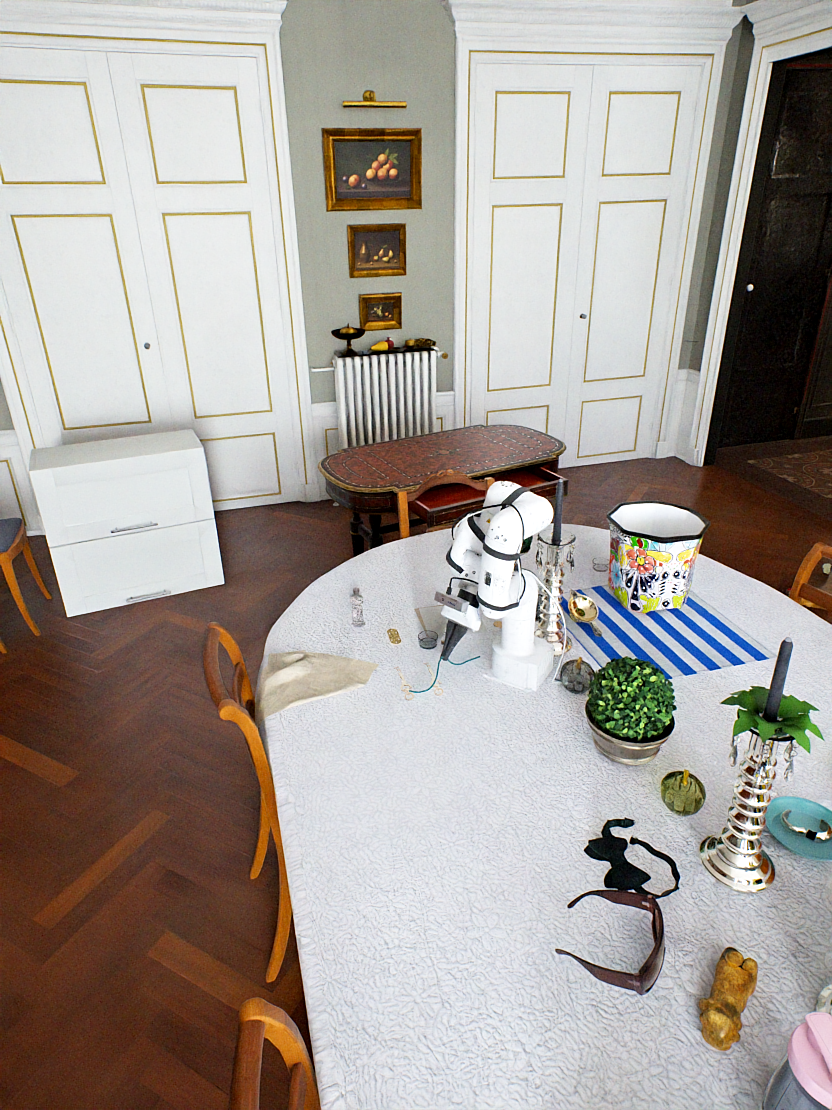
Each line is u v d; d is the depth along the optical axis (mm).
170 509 3541
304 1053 991
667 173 4642
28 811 2421
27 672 3137
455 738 1607
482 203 4399
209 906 2077
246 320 4297
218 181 3963
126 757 2640
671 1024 1055
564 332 4892
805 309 5359
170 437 3645
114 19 3545
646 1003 1082
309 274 4286
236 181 3986
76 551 3434
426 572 2325
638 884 1250
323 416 4639
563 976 1119
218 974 1897
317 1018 1069
